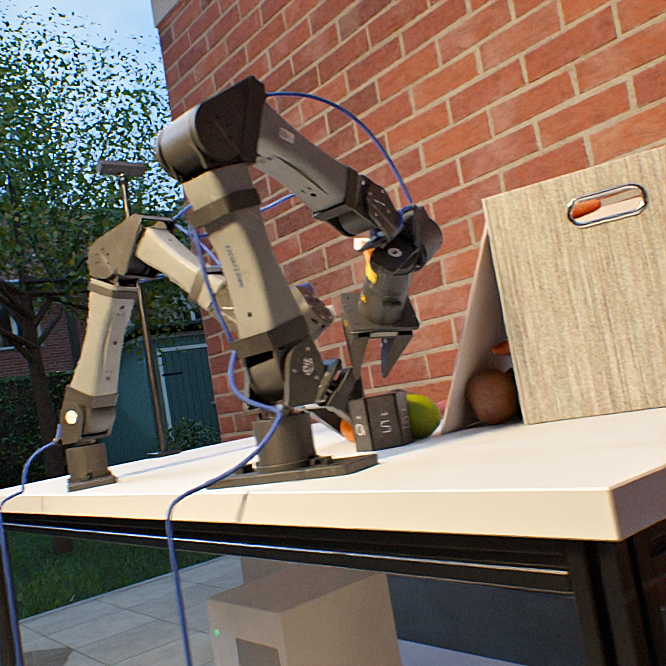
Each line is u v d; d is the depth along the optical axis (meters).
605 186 0.897
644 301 0.877
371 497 0.614
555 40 1.743
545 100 1.779
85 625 3.624
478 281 1.001
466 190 1.989
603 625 0.478
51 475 6.374
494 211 0.966
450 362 2.082
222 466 1.163
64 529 1.201
